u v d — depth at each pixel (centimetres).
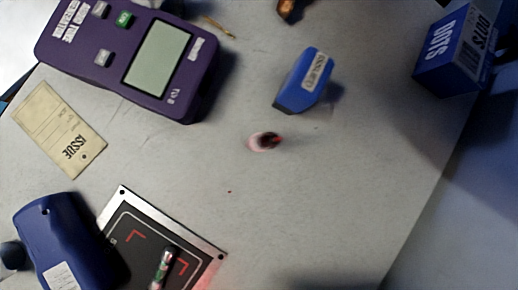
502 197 21.2
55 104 20.7
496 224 20.3
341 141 25.2
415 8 27.6
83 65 17.1
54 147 20.5
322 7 25.4
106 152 21.4
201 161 22.8
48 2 35.0
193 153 22.7
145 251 21.3
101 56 16.9
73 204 20.2
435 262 23.6
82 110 21.1
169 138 22.4
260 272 23.3
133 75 17.4
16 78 33.9
